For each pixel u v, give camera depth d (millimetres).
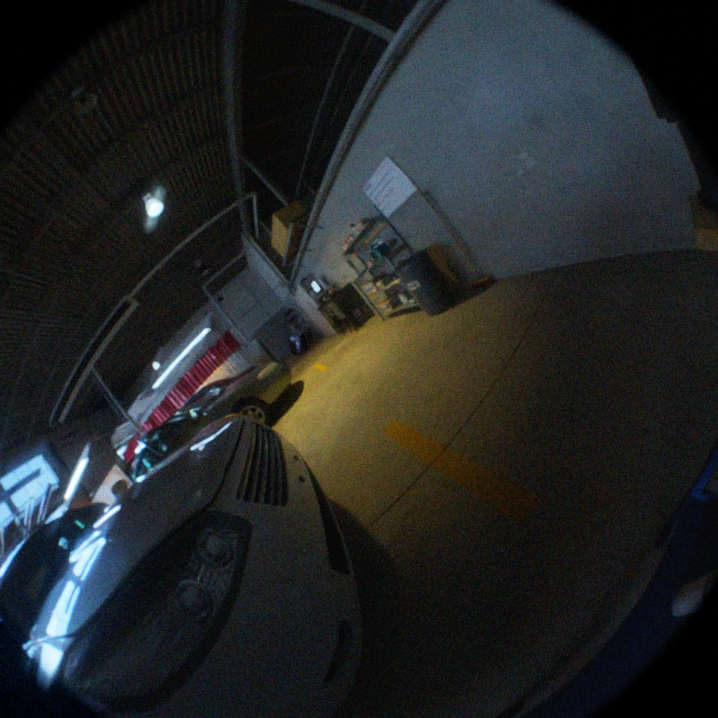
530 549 456
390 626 510
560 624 198
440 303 2485
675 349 315
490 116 863
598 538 304
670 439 240
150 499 464
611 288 805
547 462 635
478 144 1152
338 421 2196
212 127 2847
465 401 1241
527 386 968
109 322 1861
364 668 385
